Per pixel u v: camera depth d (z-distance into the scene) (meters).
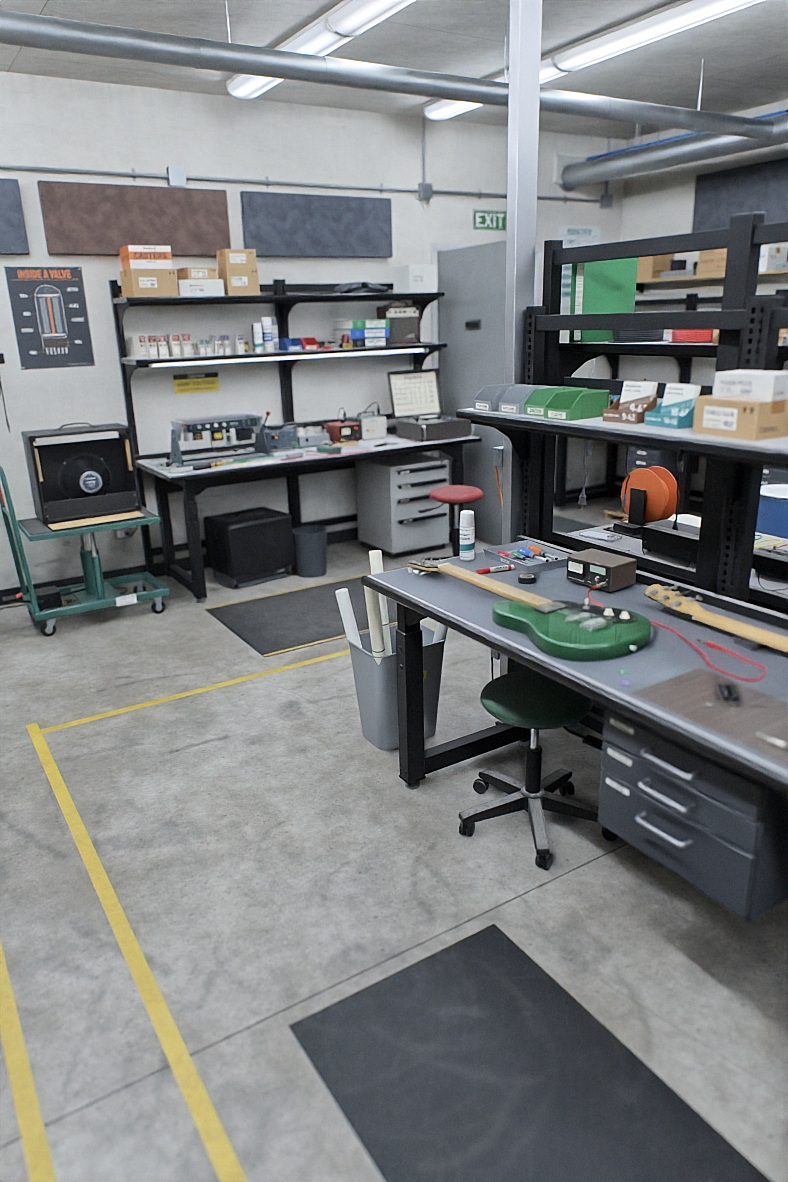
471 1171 1.610
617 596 2.473
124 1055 1.896
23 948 2.234
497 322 5.429
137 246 4.599
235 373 5.409
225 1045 1.913
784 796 1.656
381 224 5.616
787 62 4.620
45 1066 1.874
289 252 5.330
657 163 5.616
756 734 1.650
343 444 5.413
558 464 6.817
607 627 2.114
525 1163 1.622
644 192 6.559
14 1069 1.869
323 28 3.700
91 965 2.166
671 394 2.234
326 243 5.446
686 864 1.812
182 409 5.287
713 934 2.203
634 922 2.255
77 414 4.961
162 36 3.064
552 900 2.350
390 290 5.818
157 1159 1.657
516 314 2.819
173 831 2.727
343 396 5.869
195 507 4.752
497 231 6.186
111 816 2.822
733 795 1.664
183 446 5.354
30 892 2.455
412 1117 1.722
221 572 5.224
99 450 4.729
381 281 5.790
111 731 3.414
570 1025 1.932
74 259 4.732
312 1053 1.880
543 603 2.276
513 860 2.527
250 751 3.219
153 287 4.676
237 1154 1.662
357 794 2.905
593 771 3.001
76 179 4.632
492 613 2.289
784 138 4.858
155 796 2.933
